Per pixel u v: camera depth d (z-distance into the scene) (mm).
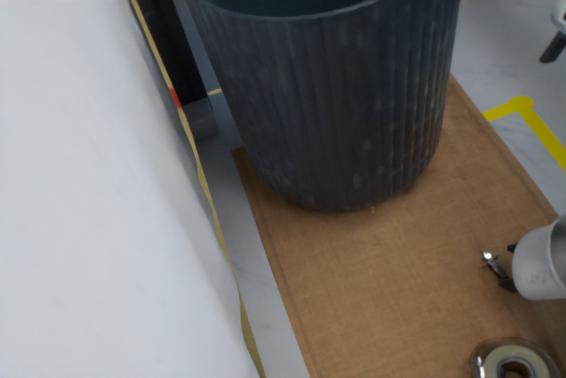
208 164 809
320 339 634
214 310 418
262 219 736
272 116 558
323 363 619
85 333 165
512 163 693
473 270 633
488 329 596
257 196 758
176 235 385
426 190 701
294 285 676
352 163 594
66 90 224
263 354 641
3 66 163
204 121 811
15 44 183
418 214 686
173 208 449
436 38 505
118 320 198
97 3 392
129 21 597
